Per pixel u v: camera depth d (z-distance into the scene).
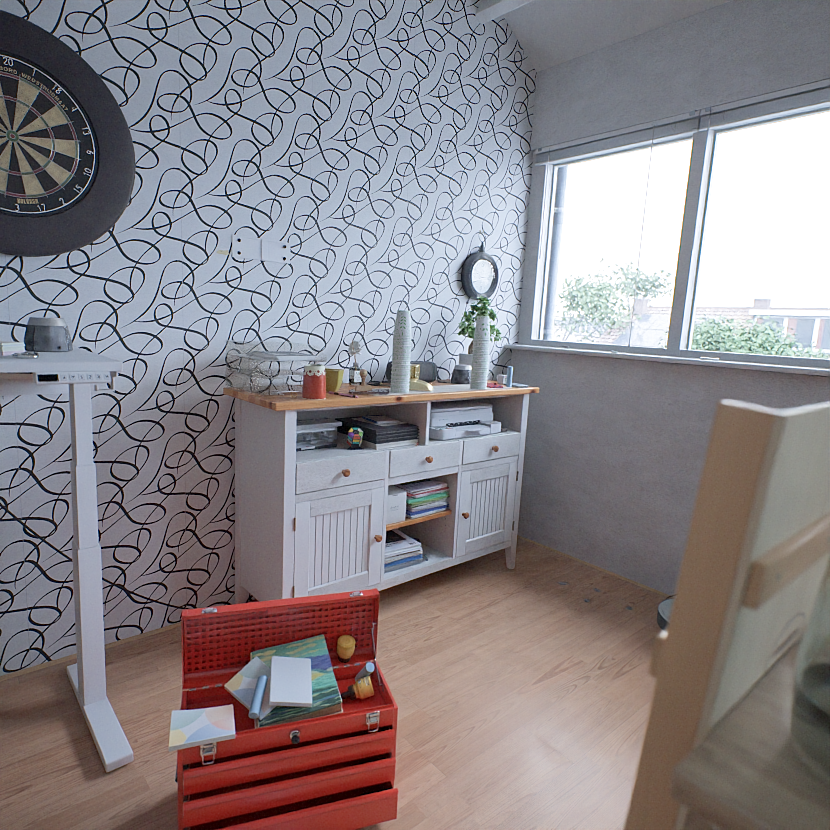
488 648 2.222
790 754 0.460
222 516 2.335
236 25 2.075
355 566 2.273
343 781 1.373
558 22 2.822
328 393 2.203
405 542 2.556
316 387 2.010
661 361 2.627
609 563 2.984
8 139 1.666
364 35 2.420
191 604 2.307
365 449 2.276
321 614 1.604
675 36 2.580
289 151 2.281
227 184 2.141
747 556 0.450
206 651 1.508
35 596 1.936
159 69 1.934
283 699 1.371
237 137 2.138
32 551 1.909
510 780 1.583
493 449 2.680
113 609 2.110
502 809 1.487
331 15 2.309
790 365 2.343
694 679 0.489
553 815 1.477
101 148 1.820
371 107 2.497
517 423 2.838
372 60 2.464
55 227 1.772
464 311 2.942
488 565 2.992
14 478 1.843
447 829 1.420
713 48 2.464
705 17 2.481
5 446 1.814
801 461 0.478
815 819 0.399
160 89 1.945
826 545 0.571
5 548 1.857
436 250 2.872
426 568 2.535
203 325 2.164
